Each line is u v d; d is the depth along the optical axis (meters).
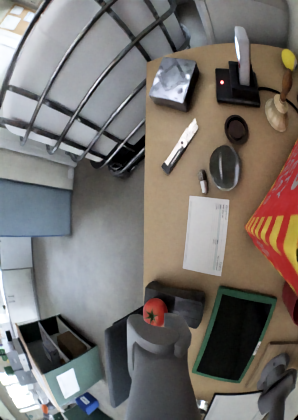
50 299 2.189
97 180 1.614
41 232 1.454
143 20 0.469
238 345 0.289
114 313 1.438
